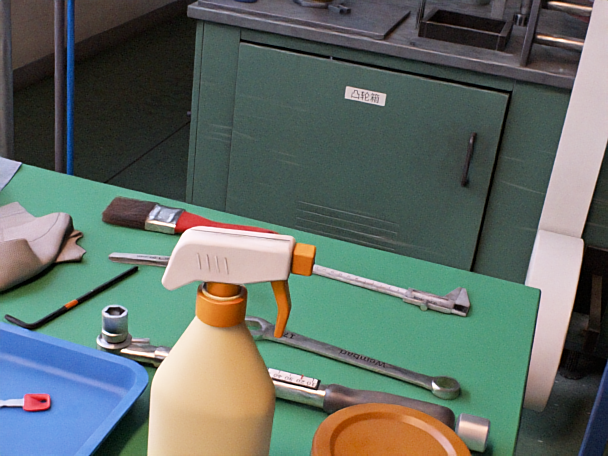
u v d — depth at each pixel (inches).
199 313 24.27
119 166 132.54
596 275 88.84
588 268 88.92
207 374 24.55
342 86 89.24
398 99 88.01
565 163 84.38
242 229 45.03
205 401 24.74
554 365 75.33
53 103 152.90
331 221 95.30
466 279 44.09
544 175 87.20
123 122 148.49
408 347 38.20
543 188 87.72
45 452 30.04
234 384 24.61
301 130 92.38
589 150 83.22
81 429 31.24
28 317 37.18
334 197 94.12
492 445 33.02
